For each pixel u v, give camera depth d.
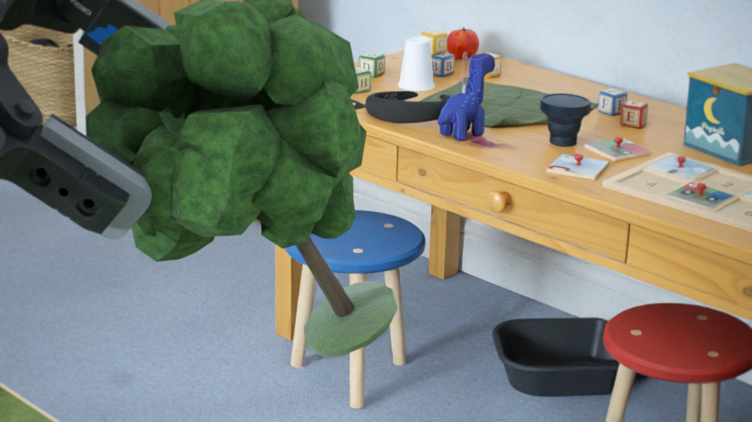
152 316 3.078
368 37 3.366
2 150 0.396
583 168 2.403
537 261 3.157
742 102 2.416
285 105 0.429
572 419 2.703
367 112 2.681
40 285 3.210
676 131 2.621
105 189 0.414
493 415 2.715
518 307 3.154
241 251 3.409
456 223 3.258
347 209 0.441
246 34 0.413
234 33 0.412
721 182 2.362
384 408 2.734
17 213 3.604
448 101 2.531
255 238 3.483
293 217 0.428
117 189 0.417
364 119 2.642
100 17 0.479
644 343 2.330
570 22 2.944
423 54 2.800
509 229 2.484
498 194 2.443
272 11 0.445
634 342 2.333
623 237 2.314
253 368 2.872
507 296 3.205
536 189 2.377
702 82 2.478
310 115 0.423
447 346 2.976
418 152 2.552
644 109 2.624
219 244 3.445
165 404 2.729
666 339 2.344
